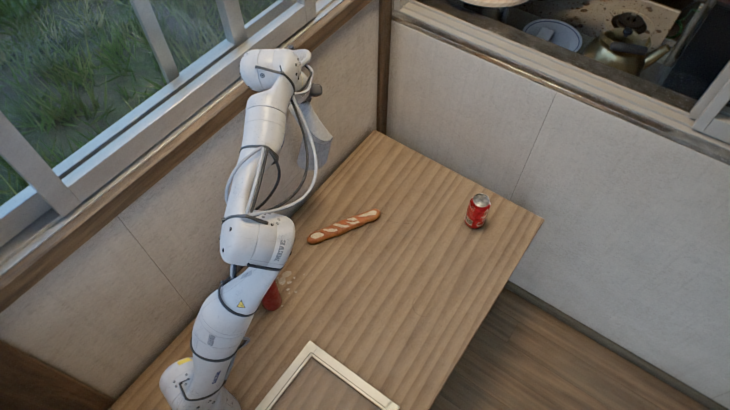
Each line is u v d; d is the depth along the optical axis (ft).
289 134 4.409
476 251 4.926
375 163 5.549
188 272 4.168
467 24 4.674
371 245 4.965
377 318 4.540
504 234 5.035
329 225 5.097
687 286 4.993
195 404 3.118
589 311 6.304
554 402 6.240
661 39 5.817
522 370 6.458
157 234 3.593
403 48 5.031
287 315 4.558
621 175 4.515
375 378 4.243
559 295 6.454
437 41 4.702
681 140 3.932
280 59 2.791
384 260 4.871
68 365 3.506
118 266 3.421
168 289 4.051
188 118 3.339
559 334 6.725
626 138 4.214
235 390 4.190
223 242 2.506
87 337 3.524
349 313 4.567
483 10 5.110
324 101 4.633
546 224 5.616
